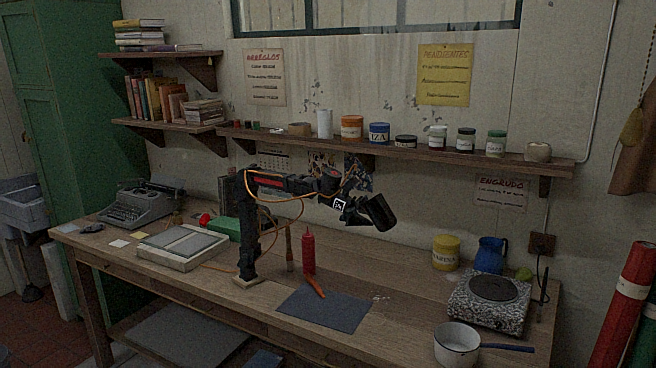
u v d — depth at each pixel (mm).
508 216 1614
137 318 2571
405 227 1864
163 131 2534
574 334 1618
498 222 1641
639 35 1252
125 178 2575
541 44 1388
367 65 1727
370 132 1671
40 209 2607
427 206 1778
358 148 1665
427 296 1508
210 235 1922
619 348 1311
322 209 2078
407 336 1310
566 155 1448
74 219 2490
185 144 2465
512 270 1658
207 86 2136
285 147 2078
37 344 2680
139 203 2215
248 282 1597
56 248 2746
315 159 2006
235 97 2153
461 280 1462
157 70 2205
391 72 1683
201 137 2125
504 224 1631
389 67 1681
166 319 2492
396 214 1868
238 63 2076
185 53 1906
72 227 2166
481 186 1631
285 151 2086
